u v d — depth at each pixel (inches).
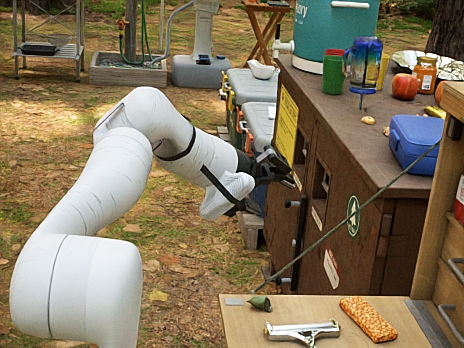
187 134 35.80
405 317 47.39
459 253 45.71
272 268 107.41
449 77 92.75
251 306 47.11
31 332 23.49
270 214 102.21
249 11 206.97
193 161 36.77
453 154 45.78
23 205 124.85
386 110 74.68
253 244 115.76
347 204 64.57
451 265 44.02
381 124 69.53
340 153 67.47
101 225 28.49
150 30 296.05
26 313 22.90
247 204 43.79
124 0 371.92
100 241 24.06
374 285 57.79
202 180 38.23
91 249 23.52
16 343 87.27
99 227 28.46
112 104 188.58
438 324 46.90
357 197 61.69
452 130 44.29
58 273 22.88
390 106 76.38
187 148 35.80
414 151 55.70
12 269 103.79
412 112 74.78
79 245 23.68
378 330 44.58
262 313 46.41
